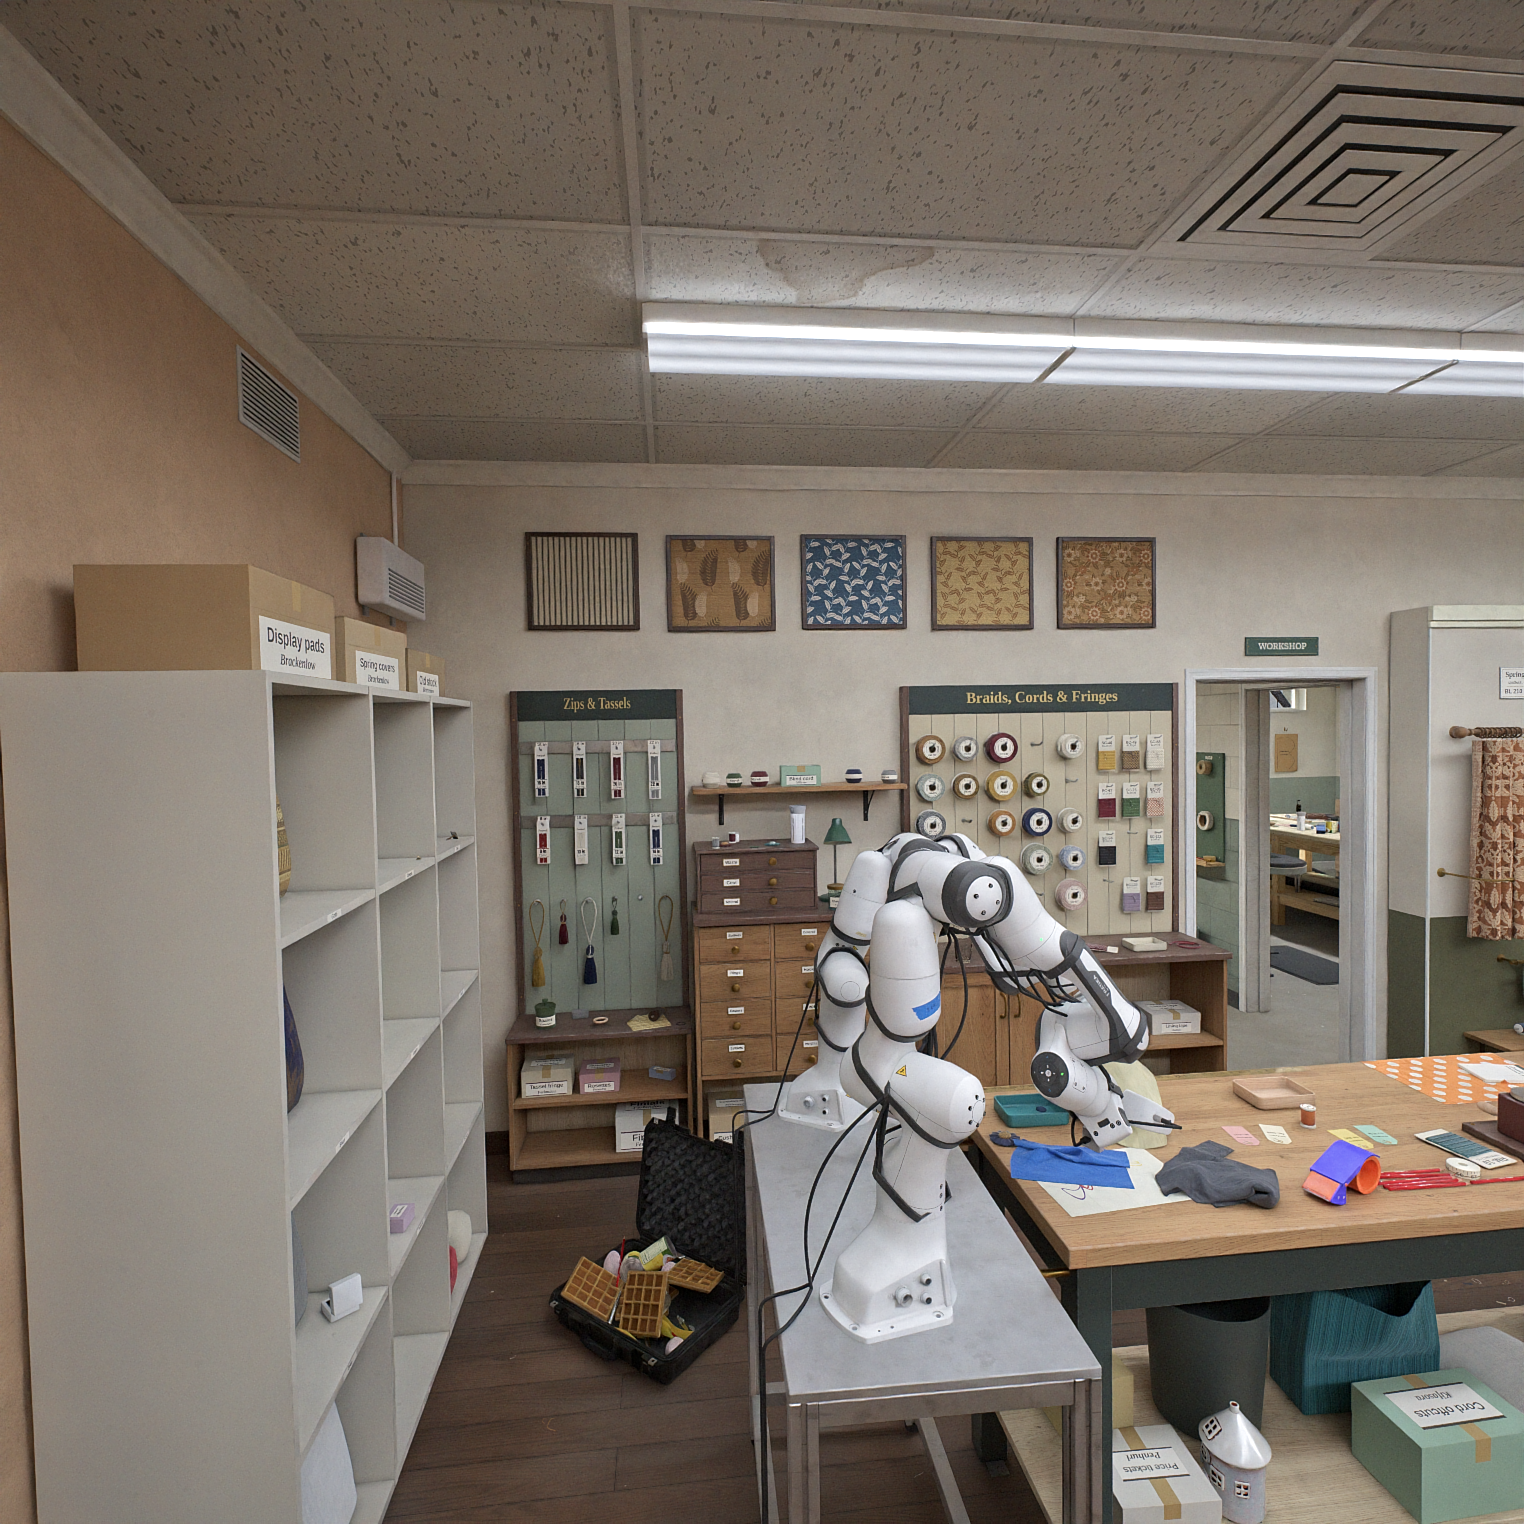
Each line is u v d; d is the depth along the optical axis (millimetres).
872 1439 2175
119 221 1732
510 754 3654
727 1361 2453
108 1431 1432
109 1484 1435
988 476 3804
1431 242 2043
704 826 3756
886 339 2345
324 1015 1921
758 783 3593
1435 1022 3947
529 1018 3600
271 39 1389
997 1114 2036
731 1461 2117
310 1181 1557
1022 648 3895
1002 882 1302
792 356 2423
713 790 3522
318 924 1616
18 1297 1416
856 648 3808
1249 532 4001
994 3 1345
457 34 1386
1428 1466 1683
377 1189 1946
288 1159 1467
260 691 1424
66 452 1573
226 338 2159
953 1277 1392
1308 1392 1956
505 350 2527
